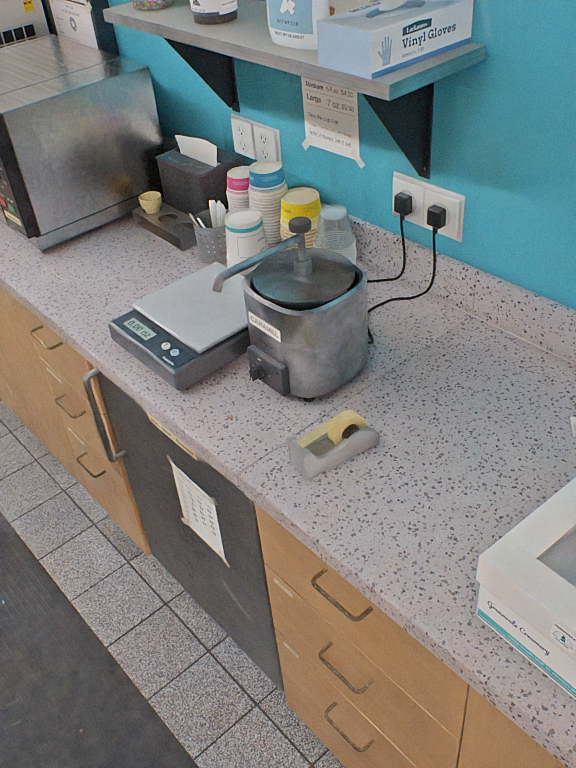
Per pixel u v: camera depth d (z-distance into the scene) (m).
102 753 1.819
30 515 2.438
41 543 2.344
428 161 1.467
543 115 1.236
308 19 1.277
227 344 1.439
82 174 1.868
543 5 1.148
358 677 1.335
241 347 1.465
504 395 1.351
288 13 1.295
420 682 1.147
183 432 1.354
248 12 1.549
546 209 1.318
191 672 1.967
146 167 1.982
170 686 1.941
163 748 1.816
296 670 1.591
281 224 1.729
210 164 1.898
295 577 1.338
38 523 2.409
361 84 1.184
